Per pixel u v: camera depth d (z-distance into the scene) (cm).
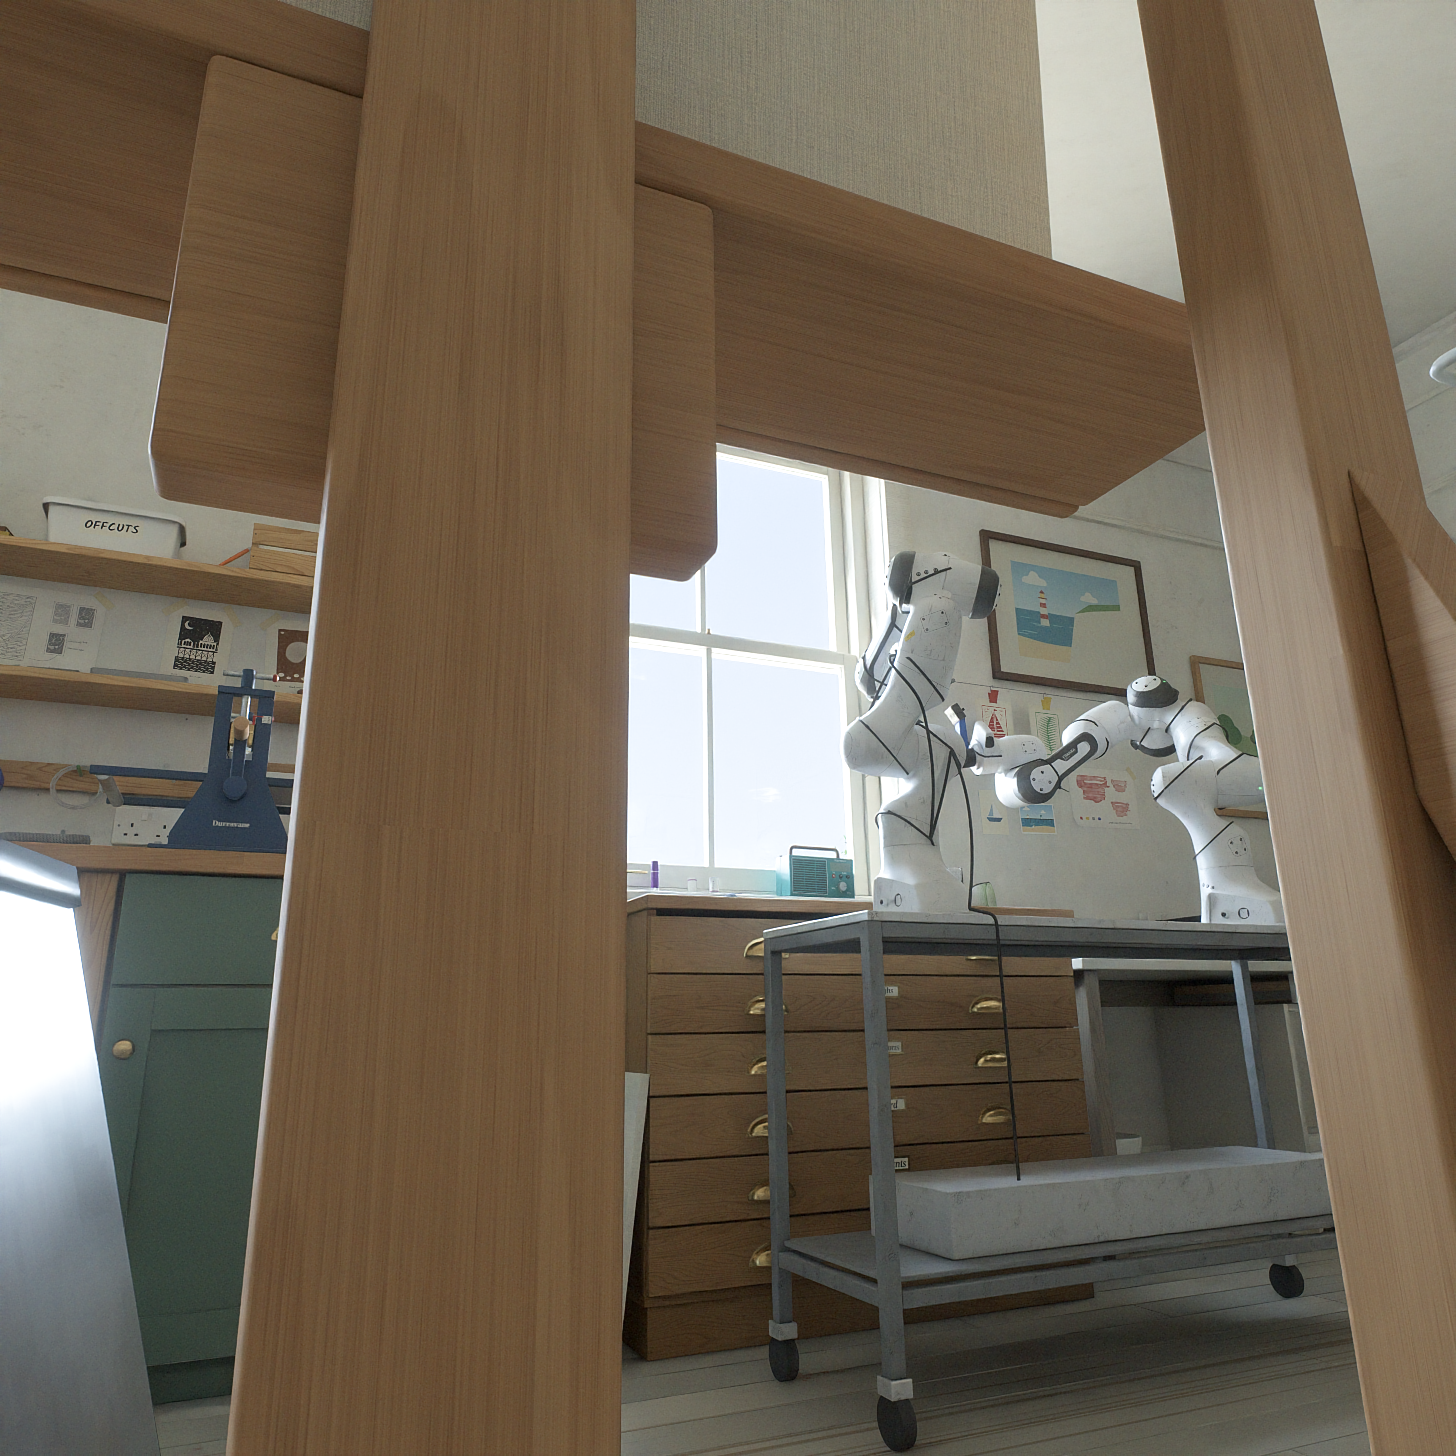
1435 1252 20.8
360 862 17.0
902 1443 149.0
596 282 21.8
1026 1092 237.2
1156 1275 254.1
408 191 20.6
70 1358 78.2
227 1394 178.8
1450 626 22.8
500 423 20.0
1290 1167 202.6
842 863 325.3
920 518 373.5
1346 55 273.3
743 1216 204.5
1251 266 27.4
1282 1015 304.7
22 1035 83.4
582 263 21.8
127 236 28.6
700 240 27.2
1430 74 279.2
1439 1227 20.8
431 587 18.6
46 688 240.2
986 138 36.9
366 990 16.5
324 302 22.6
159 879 188.9
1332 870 23.6
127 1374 86.8
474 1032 17.0
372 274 19.8
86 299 31.0
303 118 23.6
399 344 19.6
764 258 29.8
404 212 20.4
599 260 22.0
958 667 362.6
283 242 22.6
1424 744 23.0
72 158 26.1
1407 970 21.9
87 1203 87.4
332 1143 15.8
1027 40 38.8
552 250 21.6
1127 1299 232.3
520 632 19.1
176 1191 178.4
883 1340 155.2
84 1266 84.1
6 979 83.1
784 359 34.3
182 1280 175.5
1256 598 26.2
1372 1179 22.1
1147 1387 175.7
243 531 278.5
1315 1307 223.3
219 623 269.8
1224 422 27.7
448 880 17.4
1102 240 336.3
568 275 21.6
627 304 22.0
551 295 21.3
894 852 195.8
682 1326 197.5
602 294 21.8
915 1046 229.1
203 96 23.0
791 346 33.7
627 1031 218.3
